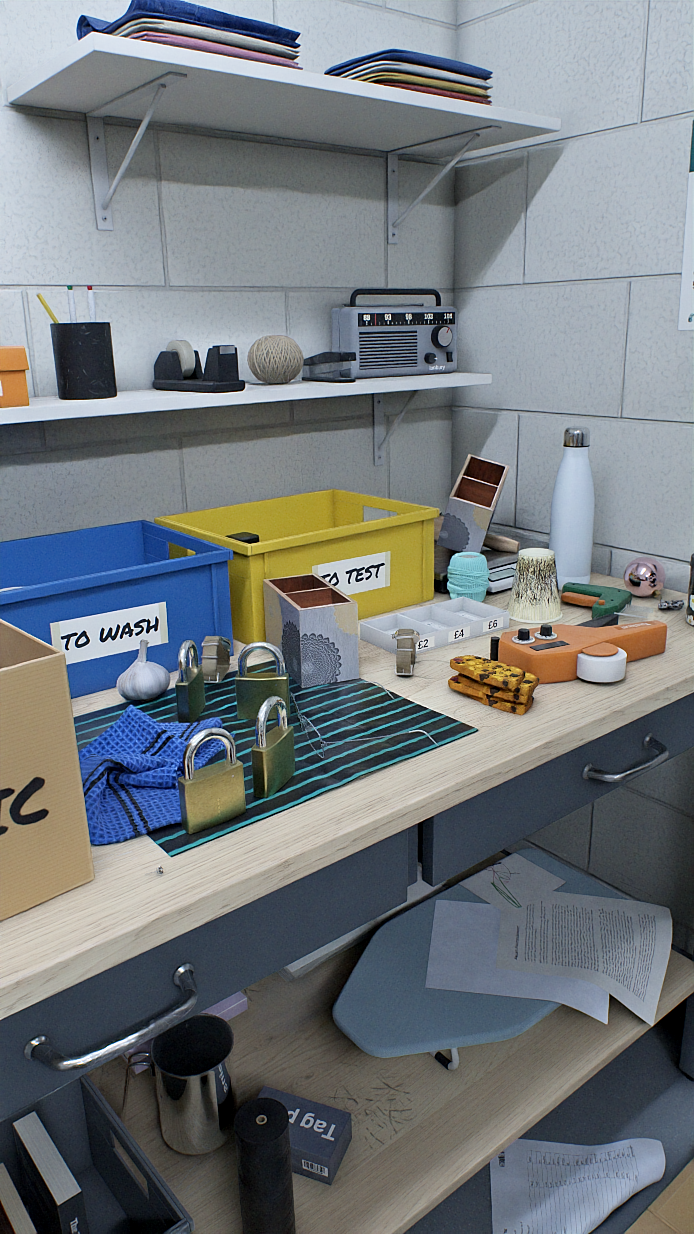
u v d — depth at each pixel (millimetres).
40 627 1037
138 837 782
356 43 1476
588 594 1388
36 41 1176
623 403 1492
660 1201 1323
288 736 860
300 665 1087
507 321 1648
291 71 1113
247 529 1486
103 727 999
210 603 1171
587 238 1479
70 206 1252
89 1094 1088
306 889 827
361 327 1488
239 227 1421
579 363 1544
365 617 1355
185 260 1377
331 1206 1093
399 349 1542
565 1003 1289
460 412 1790
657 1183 1377
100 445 1361
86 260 1283
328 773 884
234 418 1496
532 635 1138
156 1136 1195
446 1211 1342
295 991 1453
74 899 698
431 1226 1320
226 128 1354
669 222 1361
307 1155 1118
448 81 1350
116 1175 1077
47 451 1312
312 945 850
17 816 662
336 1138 1134
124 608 1097
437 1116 1215
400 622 1289
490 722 991
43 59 1186
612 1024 1367
